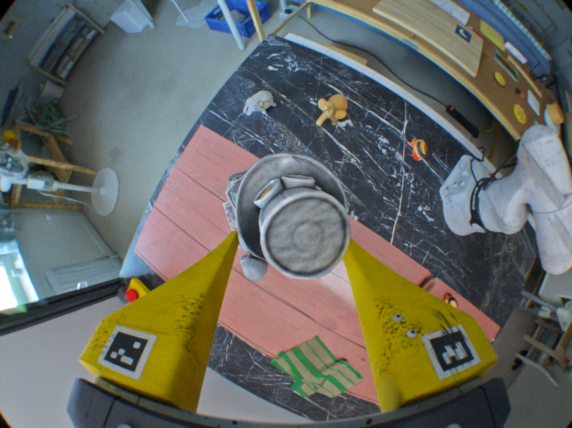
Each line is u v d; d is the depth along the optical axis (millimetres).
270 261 118
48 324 269
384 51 1260
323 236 120
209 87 1365
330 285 549
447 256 522
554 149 147
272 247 117
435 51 526
